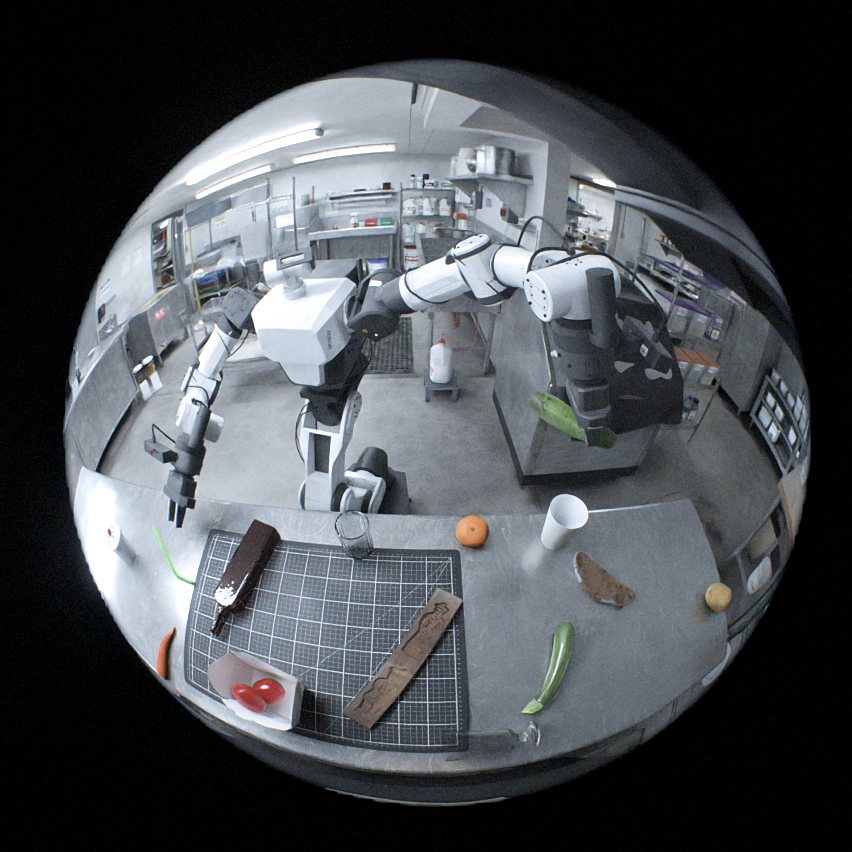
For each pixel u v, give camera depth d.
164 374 2.813
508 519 0.739
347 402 1.040
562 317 0.395
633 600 0.568
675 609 0.528
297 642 0.494
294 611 0.542
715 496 1.859
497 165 1.560
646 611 0.542
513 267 0.461
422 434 2.254
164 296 2.662
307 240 3.855
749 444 2.336
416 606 0.578
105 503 0.608
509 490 1.932
